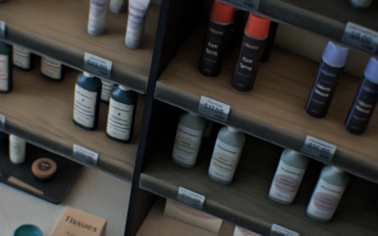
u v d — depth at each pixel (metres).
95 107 1.803
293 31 1.709
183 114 1.728
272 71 1.677
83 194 2.093
